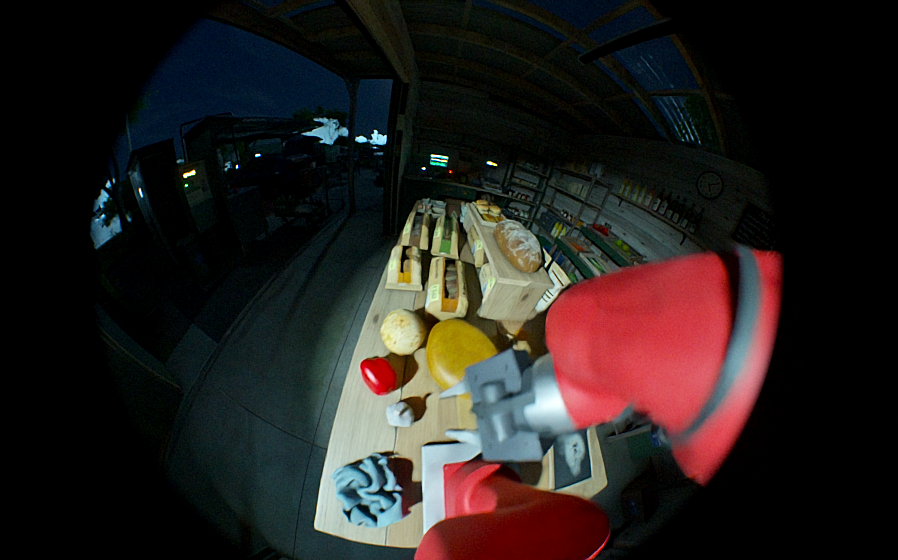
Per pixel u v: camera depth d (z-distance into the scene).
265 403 0.591
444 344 0.360
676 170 0.509
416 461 0.210
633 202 1.056
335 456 0.182
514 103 1.881
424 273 0.688
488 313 0.527
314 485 0.334
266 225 2.018
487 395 0.134
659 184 0.753
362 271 1.821
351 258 1.971
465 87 1.754
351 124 2.105
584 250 1.577
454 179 2.554
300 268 1.666
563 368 0.082
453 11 0.438
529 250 0.428
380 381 0.289
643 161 0.880
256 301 1.170
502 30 0.557
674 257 0.673
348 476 0.148
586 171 1.677
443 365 0.320
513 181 2.432
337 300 1.443
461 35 0.677
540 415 0.092
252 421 0.456
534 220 2.895
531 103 1.757
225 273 1.270
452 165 2.589
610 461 0.394
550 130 2.006
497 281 0.429
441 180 2.237
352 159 2.514
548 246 2.586
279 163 3.182
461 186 2.258
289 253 1.844
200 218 0.841
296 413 0.637
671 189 0.623
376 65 1.454
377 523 0.082
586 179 1.858
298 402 0.697
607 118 1.076
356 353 0.385
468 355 0.336
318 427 0.624
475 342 0.363
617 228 1.411
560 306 0.097
